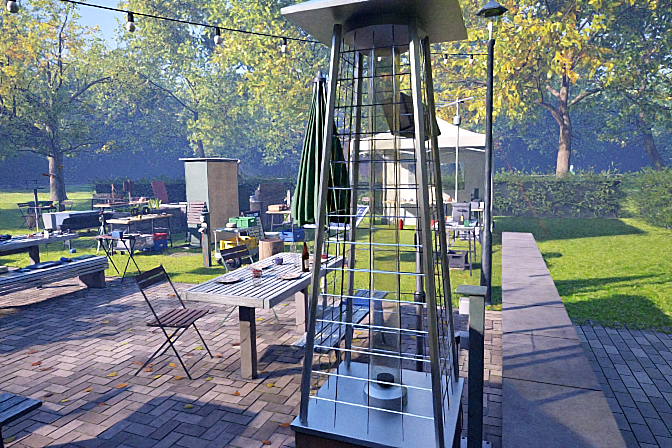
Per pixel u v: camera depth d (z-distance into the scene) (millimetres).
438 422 1204
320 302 5222
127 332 4554
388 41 1282
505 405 1331
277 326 4654
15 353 4066
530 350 1728
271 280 3542
